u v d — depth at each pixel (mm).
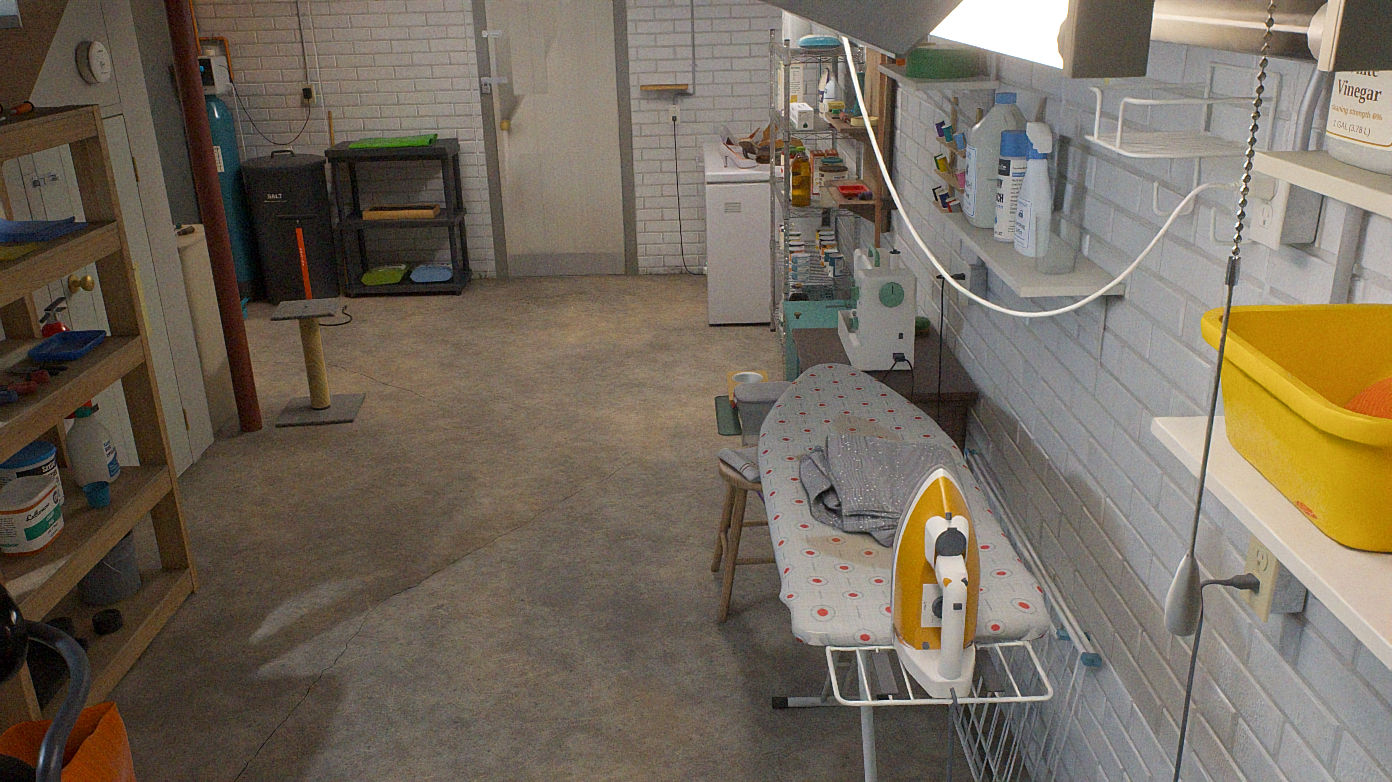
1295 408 943
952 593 1490
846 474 2035
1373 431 872
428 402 5181
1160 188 1850
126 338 3263
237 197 6665
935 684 1541
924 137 3718
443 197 7071
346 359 5796
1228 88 1607
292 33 6713
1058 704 2459
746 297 6099
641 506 4119
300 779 2757
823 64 5346
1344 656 1353
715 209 5927
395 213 6784
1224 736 1672
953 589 1489
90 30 3873
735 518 3311
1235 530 1620
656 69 6813
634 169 7021
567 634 3333
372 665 3207
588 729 2912
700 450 4587
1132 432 1998
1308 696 1436
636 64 6797
